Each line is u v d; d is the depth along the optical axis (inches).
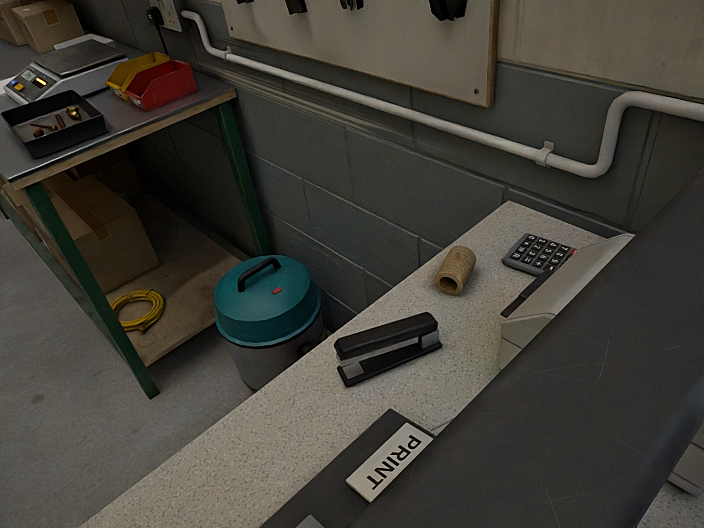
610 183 32.73
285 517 20.43
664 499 20.13
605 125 30.26
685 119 27.69
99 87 63.84
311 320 63.51
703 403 4.44
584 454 4.10
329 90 47.22
